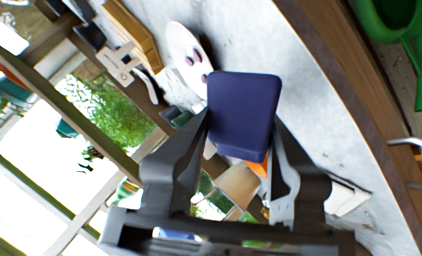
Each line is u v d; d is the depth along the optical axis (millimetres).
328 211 227
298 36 84
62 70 540
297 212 65
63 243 588
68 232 589
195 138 84
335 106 103
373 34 248
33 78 376
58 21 416
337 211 213
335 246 62
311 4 120
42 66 503
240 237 63
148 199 66
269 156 105
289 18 81
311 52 87
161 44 213
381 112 154
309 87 106
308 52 87
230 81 80
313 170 67
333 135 125
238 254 77
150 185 68
